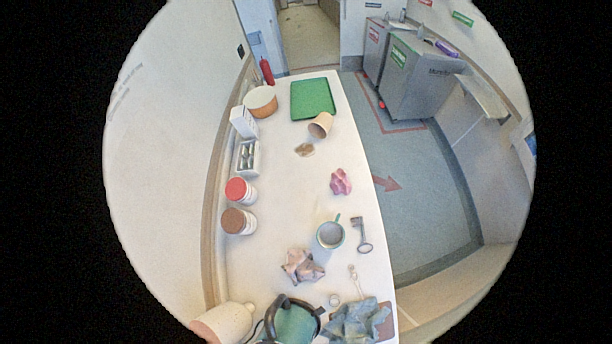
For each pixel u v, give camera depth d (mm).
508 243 561
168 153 306
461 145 1265
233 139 667
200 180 431
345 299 357
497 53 542
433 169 1440
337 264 418
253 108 653
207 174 471
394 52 1243
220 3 478
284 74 2364
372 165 1531
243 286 385
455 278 643
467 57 879
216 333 143
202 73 457
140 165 210
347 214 494
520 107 493
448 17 860
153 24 171
